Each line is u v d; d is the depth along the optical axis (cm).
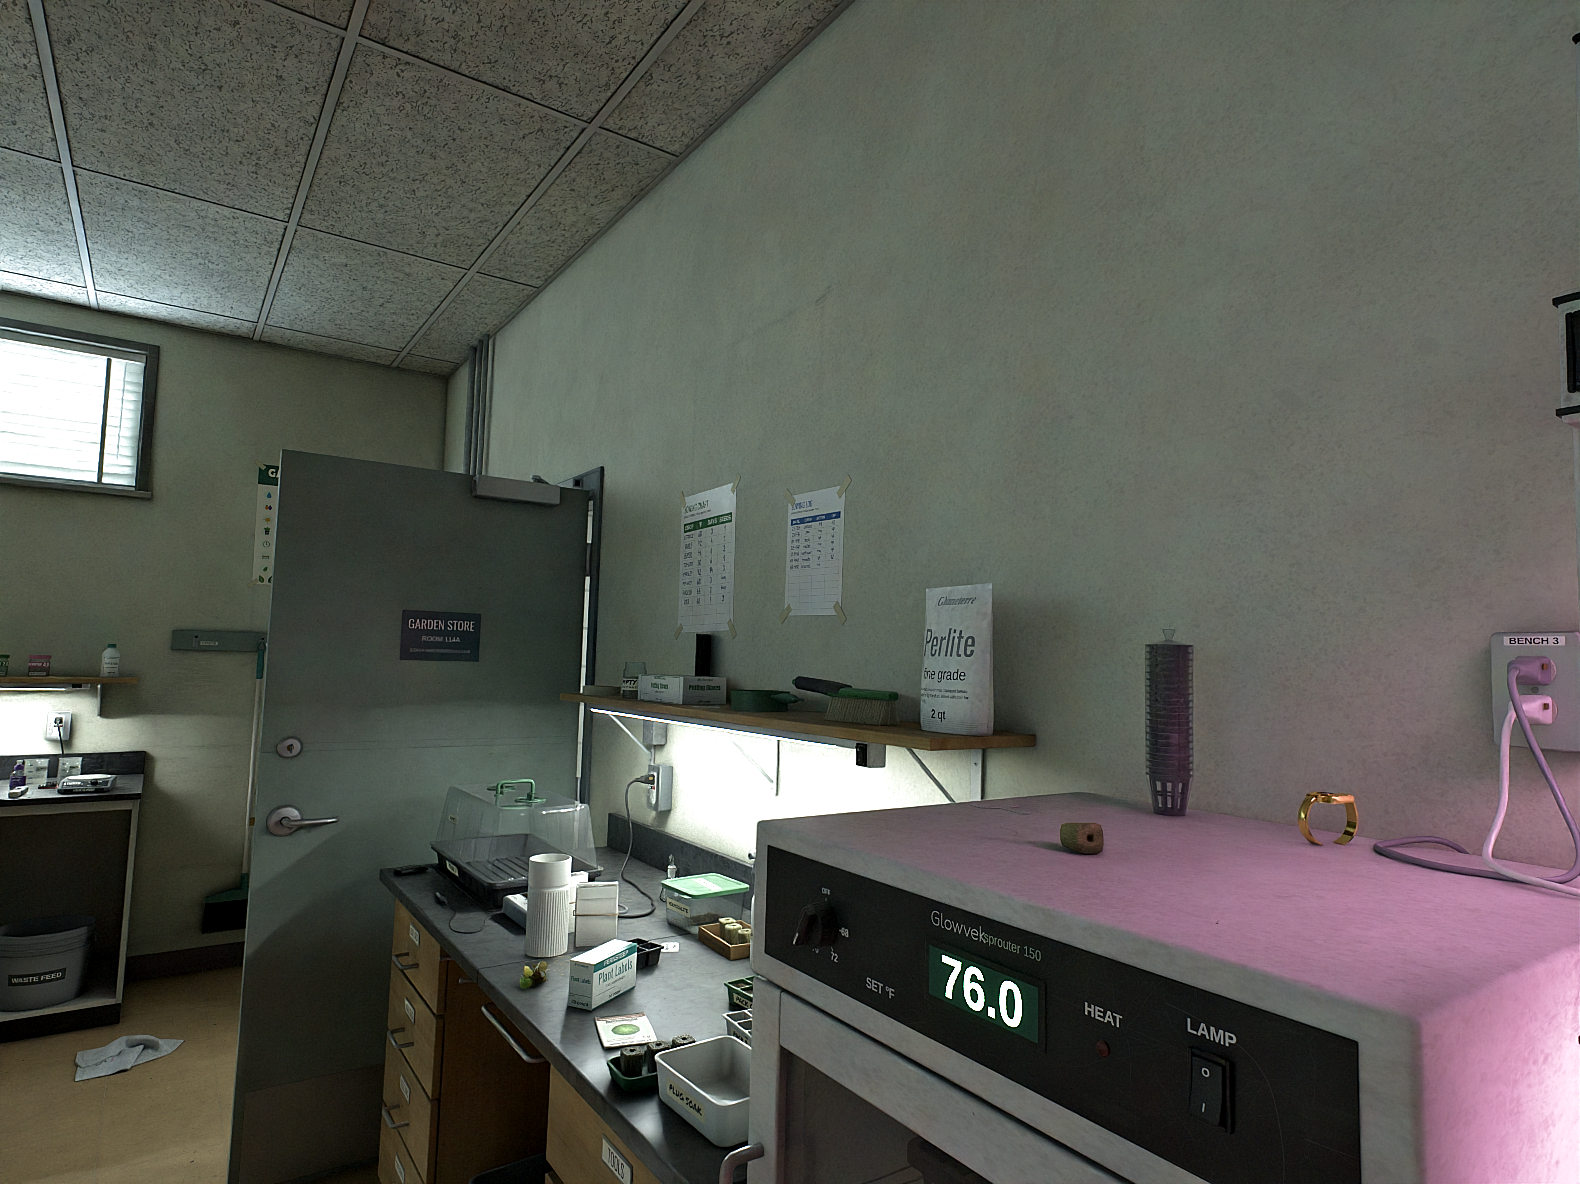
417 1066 213.5
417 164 279.5
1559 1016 59.9
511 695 292.4
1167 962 60.4
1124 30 144.3
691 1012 150.4
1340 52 116.8
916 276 181.6
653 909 209.0
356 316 408.3
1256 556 121.2
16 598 390.3
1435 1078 49.3
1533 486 97.3
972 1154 73.4
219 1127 284.2
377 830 268.4
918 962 79.4
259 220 319.4
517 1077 212.9
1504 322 100.4
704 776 238.1
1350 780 110.0
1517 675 90.2
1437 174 106.7
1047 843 93.5
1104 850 90.7
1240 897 73.3
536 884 176.6
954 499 168.6
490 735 288.1
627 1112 117.0
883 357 188.4
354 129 261.9
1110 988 63.6
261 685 434.8
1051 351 152.1
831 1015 90.5
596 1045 136.7
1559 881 80.0
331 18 216.4
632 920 201.8
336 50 227.8
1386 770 106.9
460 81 238.5
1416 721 104.7
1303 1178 52.6
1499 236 101.3
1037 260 155.9
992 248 164.8
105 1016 357.7
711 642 239.7
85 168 289.4
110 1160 265.1
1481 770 99.4
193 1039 346.9
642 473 281.9
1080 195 149.3
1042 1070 67.9
